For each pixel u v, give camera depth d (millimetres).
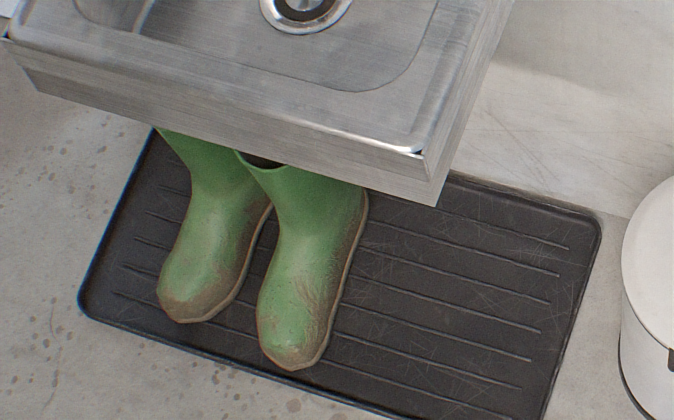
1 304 1946
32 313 1941
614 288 1971
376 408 1870
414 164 1099
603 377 1917
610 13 1523
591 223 2001
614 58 1610
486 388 1904
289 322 1854
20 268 1970
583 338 1940
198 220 1889
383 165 1121
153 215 2001
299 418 1886
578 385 1912
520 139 1882
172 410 1887
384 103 1104
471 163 2004
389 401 1894
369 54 1263
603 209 2011
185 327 1933
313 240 1861
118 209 1991
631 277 1588
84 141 2057
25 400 1887
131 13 1263
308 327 1864
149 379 1904
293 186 1710
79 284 1961
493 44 1225
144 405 1889
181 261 1884
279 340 1851
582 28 1570
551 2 1539
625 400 1904
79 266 1973
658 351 1617
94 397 1891
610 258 1989
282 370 1910
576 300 1957
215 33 1271
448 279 1969
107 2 1218
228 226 1897
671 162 1809
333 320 1926
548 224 2005
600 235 1977
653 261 1583
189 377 1907
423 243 1991
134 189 2020
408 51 1264
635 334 1661
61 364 1910
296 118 1097
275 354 1867
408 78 1114
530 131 1851
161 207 2009
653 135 1755
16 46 1131
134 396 1894
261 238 1991
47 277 1965
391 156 1099
